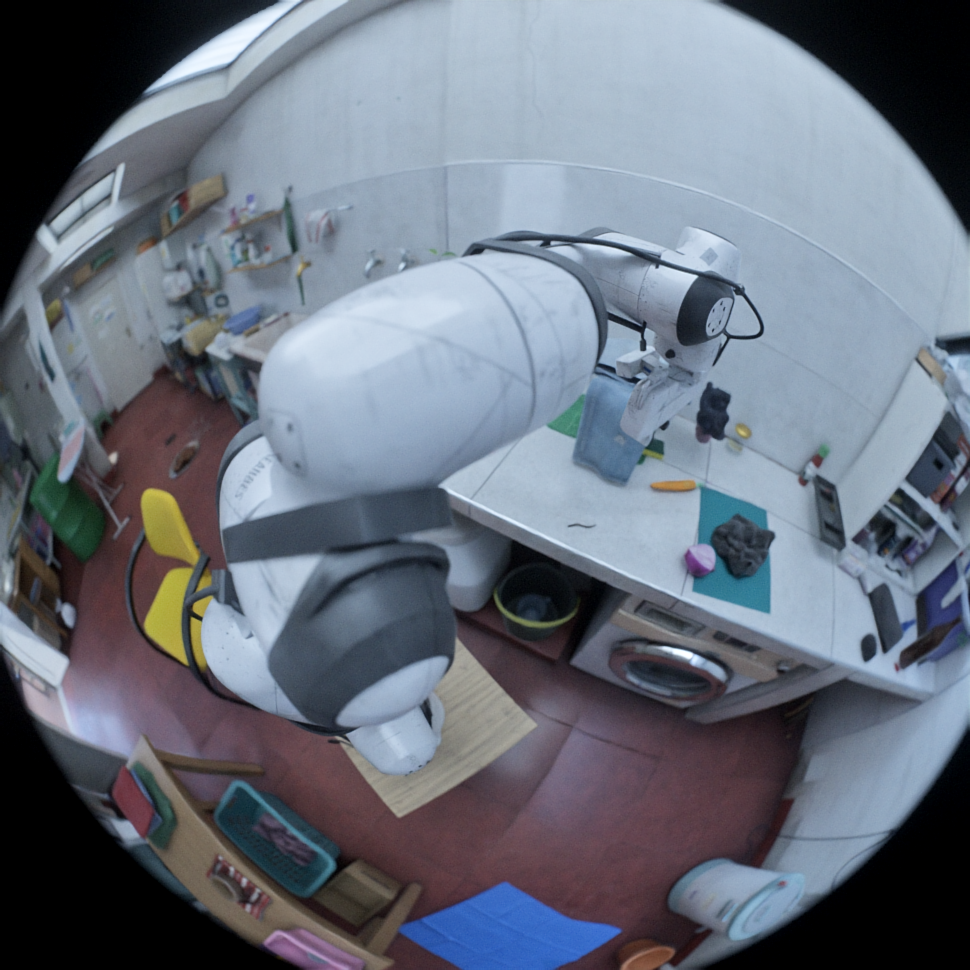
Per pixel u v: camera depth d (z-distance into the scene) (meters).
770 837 0.557
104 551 1.466
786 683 0.667
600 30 0.246
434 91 0.622
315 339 0.113
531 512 0.808
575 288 0.164
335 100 0.687
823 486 0.800
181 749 0.807
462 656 0.748
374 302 0.122
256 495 0.154
